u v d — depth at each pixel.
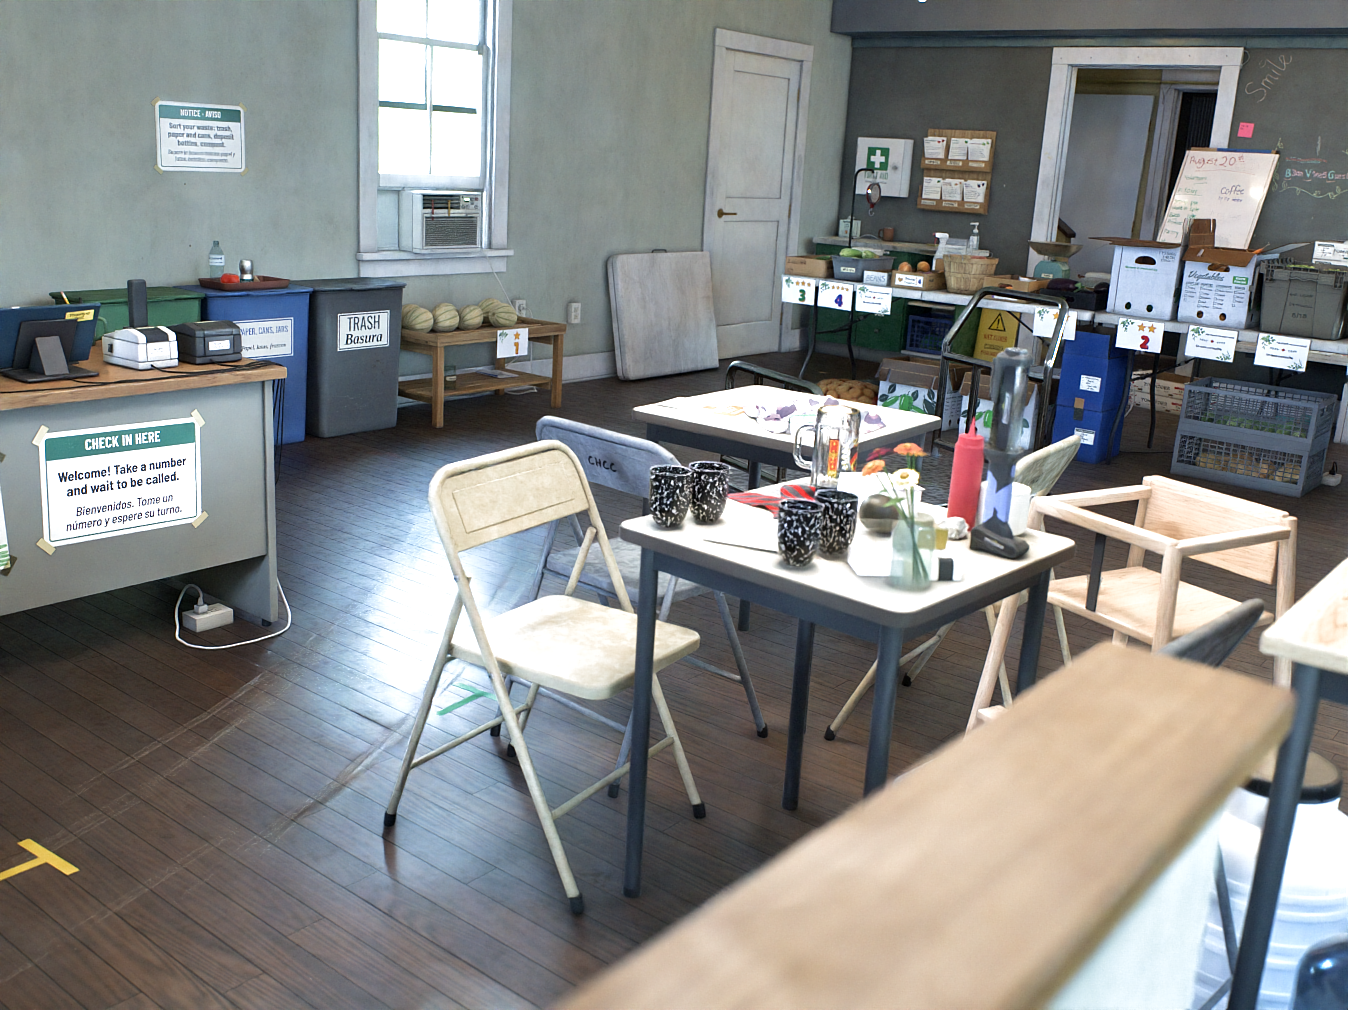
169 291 5.336
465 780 2.849
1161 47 8.049
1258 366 8.031
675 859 2.578
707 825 2.717
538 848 2.589
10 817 2.583
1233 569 2.627
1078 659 0.855
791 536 2.041
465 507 2.434
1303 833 2.078
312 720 3.096
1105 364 6.251
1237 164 7.804
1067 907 0.562
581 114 7.392
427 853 2.547
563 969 2.210
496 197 6.991
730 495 2.482
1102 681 0.819
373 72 6.207
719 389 7.832
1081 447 6.399
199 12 5.480
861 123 9.471
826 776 2.965
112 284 5.431
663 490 2.213
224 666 3.377
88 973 2.122
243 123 5.748
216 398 3.370
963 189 9.001
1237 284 5.859
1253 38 7.709
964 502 2.316
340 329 5.898
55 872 2.403
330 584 4.041
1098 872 0.592
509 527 2.518
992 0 8.372
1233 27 7.497
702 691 3.398
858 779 2.960
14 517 3.016
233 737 2.985
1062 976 0.538
